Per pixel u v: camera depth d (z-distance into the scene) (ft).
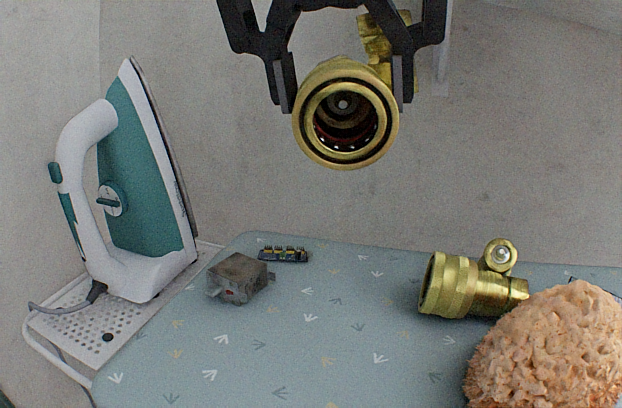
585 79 1.159
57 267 1.656
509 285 0.992
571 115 1.232
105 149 1.148
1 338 1.201
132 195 1.218
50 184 1.592
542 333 0.580
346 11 1.387
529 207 1.414
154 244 1.311
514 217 1.449
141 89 1.226
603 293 0.572
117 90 1.152
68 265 1.743
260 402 0.774
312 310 1.145
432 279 1.003
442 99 1.395
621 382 0.472
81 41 1.638
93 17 1.676
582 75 1.159
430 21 0.570
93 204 1.940
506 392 0.574
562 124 1.258
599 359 0.474
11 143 1.302
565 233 1.389
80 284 1.286
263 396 0.793
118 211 1.220
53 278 1.622
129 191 1.210
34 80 1.379
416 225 1.598
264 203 1.781
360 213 1.657
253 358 0.925
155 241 1.306
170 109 1.769
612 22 0.871
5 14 1.081
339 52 1.454
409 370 0.873
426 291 1.035
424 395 0.780
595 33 1.073
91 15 1.656
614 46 1.054
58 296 1.191
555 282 1.201
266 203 1.778
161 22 1.628
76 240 1.053
